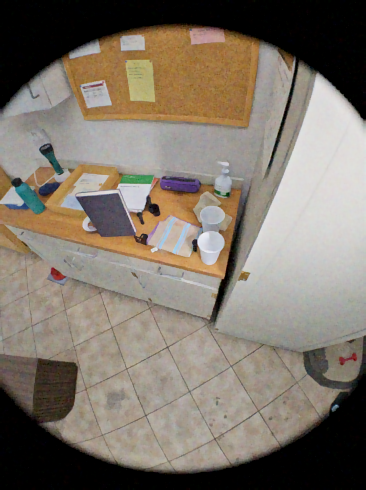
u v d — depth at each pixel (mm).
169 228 824
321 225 338
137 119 790
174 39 513
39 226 909
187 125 774
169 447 1040
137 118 785
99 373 1308
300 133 223
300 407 1091
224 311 918
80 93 747
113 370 1315
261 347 1327
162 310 1527
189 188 916
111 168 1024
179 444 1048
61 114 872
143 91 687
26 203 891
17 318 1559
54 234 872
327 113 192
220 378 1245
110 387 1256
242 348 1336
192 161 912
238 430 1066
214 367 1286
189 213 875
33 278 1768
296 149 242
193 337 1404
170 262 747
